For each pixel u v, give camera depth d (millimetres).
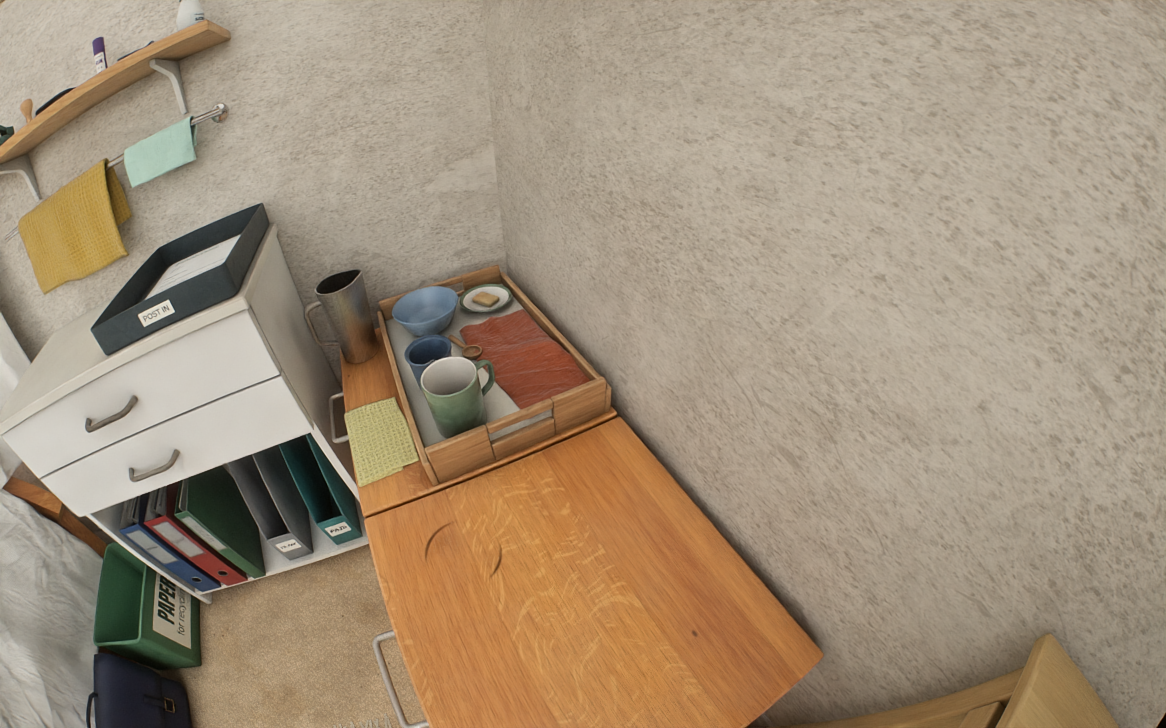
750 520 448
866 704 287
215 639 626
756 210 313
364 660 679
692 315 443
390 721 575
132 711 280
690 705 312
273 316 554
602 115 453
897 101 167
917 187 180
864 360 261
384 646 713
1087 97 56
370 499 526
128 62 263
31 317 374
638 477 556
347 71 584
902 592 249
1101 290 84
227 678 555
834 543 326
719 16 251
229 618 684
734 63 264
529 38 526
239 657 610
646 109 382
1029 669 89
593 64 425
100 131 346
